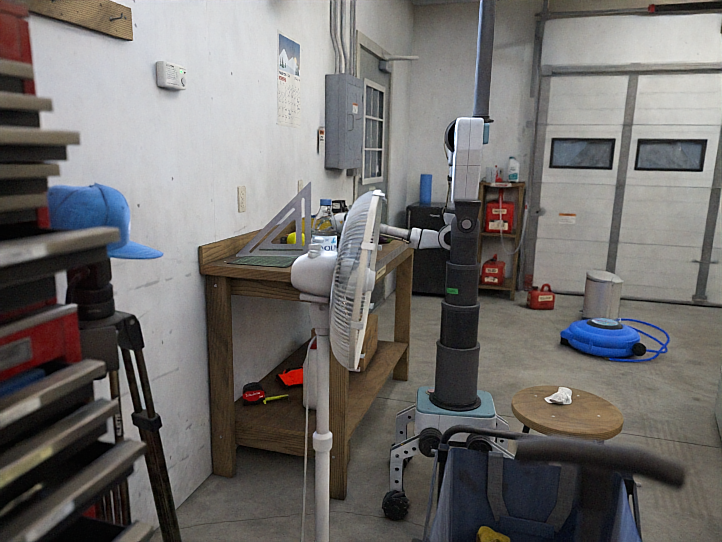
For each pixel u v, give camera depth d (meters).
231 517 2.036
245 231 2.425
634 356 3.768
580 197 5.184
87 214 1.070
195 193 2.034
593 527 0.552
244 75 2.311
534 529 1.470
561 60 5.052
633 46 4.871
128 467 0.864
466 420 2.012
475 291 1.992
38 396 0.737
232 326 2.380
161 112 1.812
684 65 4.744
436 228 5.046
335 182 3.525
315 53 3.038
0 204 0.752
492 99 5.284
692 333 4.291
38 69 1.353
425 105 5.471
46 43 1.369
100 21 1.505
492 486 1.485
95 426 0.815
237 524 1.998
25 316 0.822
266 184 2.586
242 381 2.509
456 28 5.251
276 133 2.646
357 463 2.403
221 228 2.229
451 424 2.023
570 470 1.421
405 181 5.587
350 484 2.250
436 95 5.422
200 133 2.035
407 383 3.246
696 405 3.042
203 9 1.994
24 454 0.706
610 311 4.403
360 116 3.490
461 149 1.820
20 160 0.726
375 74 4.227
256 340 2.613
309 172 3.088
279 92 2.639
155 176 1.807
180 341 2.016
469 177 1.867
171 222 1.908
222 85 2.154
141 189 1.746
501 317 4.605
